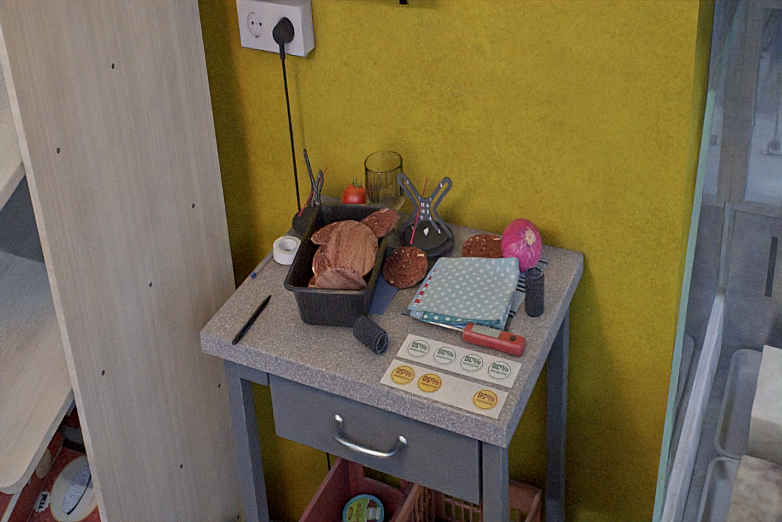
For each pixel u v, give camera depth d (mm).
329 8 1885
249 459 1837
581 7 1655
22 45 1435
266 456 2473
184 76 1795
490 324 1646
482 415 1504
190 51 1802
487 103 1806
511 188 1851
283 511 2525
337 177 2032
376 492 2207
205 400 1994
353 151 1988
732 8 2005
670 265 1761
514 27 1724
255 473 1859
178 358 1889
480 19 1748
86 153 1585
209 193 1915
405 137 1917
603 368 1910
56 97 1509
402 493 2169
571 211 1811
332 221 1881
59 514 1850
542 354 1632
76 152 1564
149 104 1714
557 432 1948
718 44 1862
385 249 1840
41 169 1499
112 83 1620
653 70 1640
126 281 1717
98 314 1661
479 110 1819
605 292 1843
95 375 1673
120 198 1675
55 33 1491
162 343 1836
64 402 1638
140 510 1840
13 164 1485
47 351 1706
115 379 1723
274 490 2510
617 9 1628
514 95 1774
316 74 1957
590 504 2053
